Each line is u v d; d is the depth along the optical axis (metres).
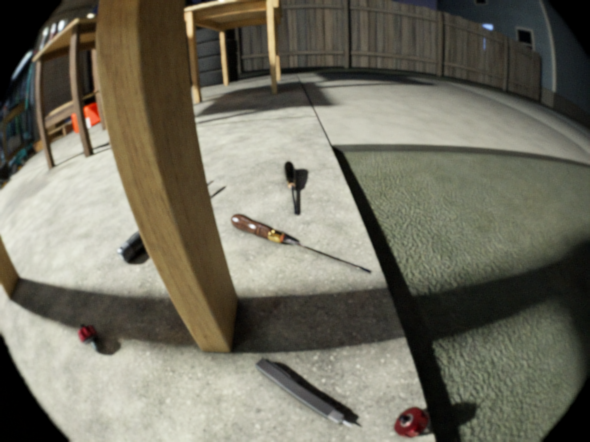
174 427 0.197
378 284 0.373
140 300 0.348
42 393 0.138
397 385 0.244
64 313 0.299
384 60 5.476
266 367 0.261
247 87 2.441
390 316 0.325
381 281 0.377
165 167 0.166
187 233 0.202
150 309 0.335
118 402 0.204
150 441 0.172
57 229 0.509
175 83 0.174
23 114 2.830
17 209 0.645
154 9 0.116
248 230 0.468
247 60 5.337
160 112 0.154
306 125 1.074
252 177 0.677
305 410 0.229
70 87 2.680
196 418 0.212
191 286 0.219
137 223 0.180
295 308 0.345
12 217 0.589
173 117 0.176
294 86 2.261
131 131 0.142
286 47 5.238
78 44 0.707
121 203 0.601
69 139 1.698
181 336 0.303
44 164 1.161
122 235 0.485
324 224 0.499
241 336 0.308
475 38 4.963
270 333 0.313
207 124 1.209
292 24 4.940
